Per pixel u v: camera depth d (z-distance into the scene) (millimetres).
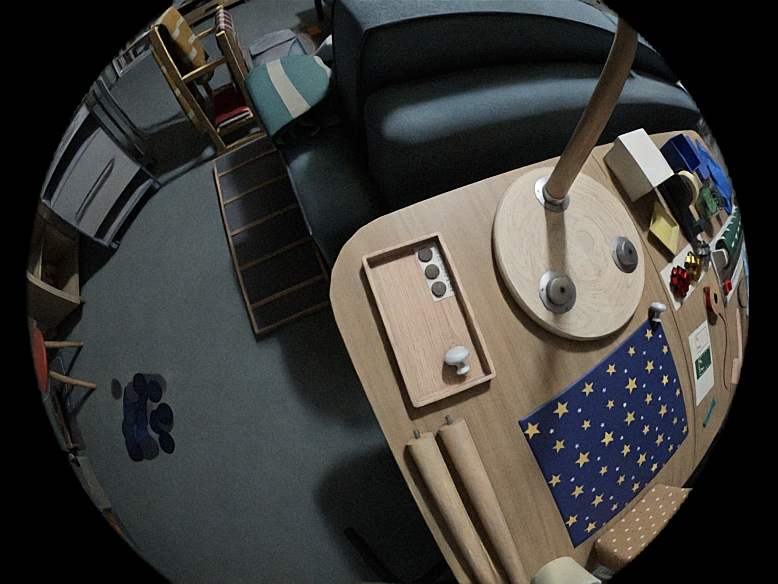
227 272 1252
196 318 1210
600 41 464
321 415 1130
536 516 392
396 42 411
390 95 485
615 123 610
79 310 1215
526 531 386
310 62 685
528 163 686
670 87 570
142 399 1125
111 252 1285
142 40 1582
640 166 443
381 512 1045
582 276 452
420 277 472
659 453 401
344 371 1167
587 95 508
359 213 659
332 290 474
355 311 467
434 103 481
